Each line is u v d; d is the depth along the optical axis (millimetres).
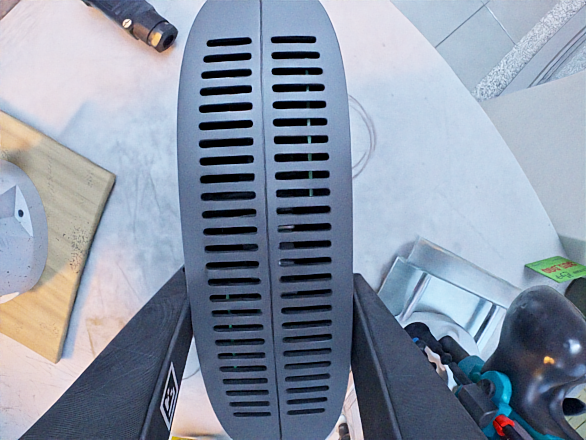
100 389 54
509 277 288
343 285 89
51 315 241
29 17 219
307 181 85
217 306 87
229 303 87
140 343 69
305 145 84
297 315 89
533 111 525
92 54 230
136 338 70
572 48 797
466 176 270
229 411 92
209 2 77
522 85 863
